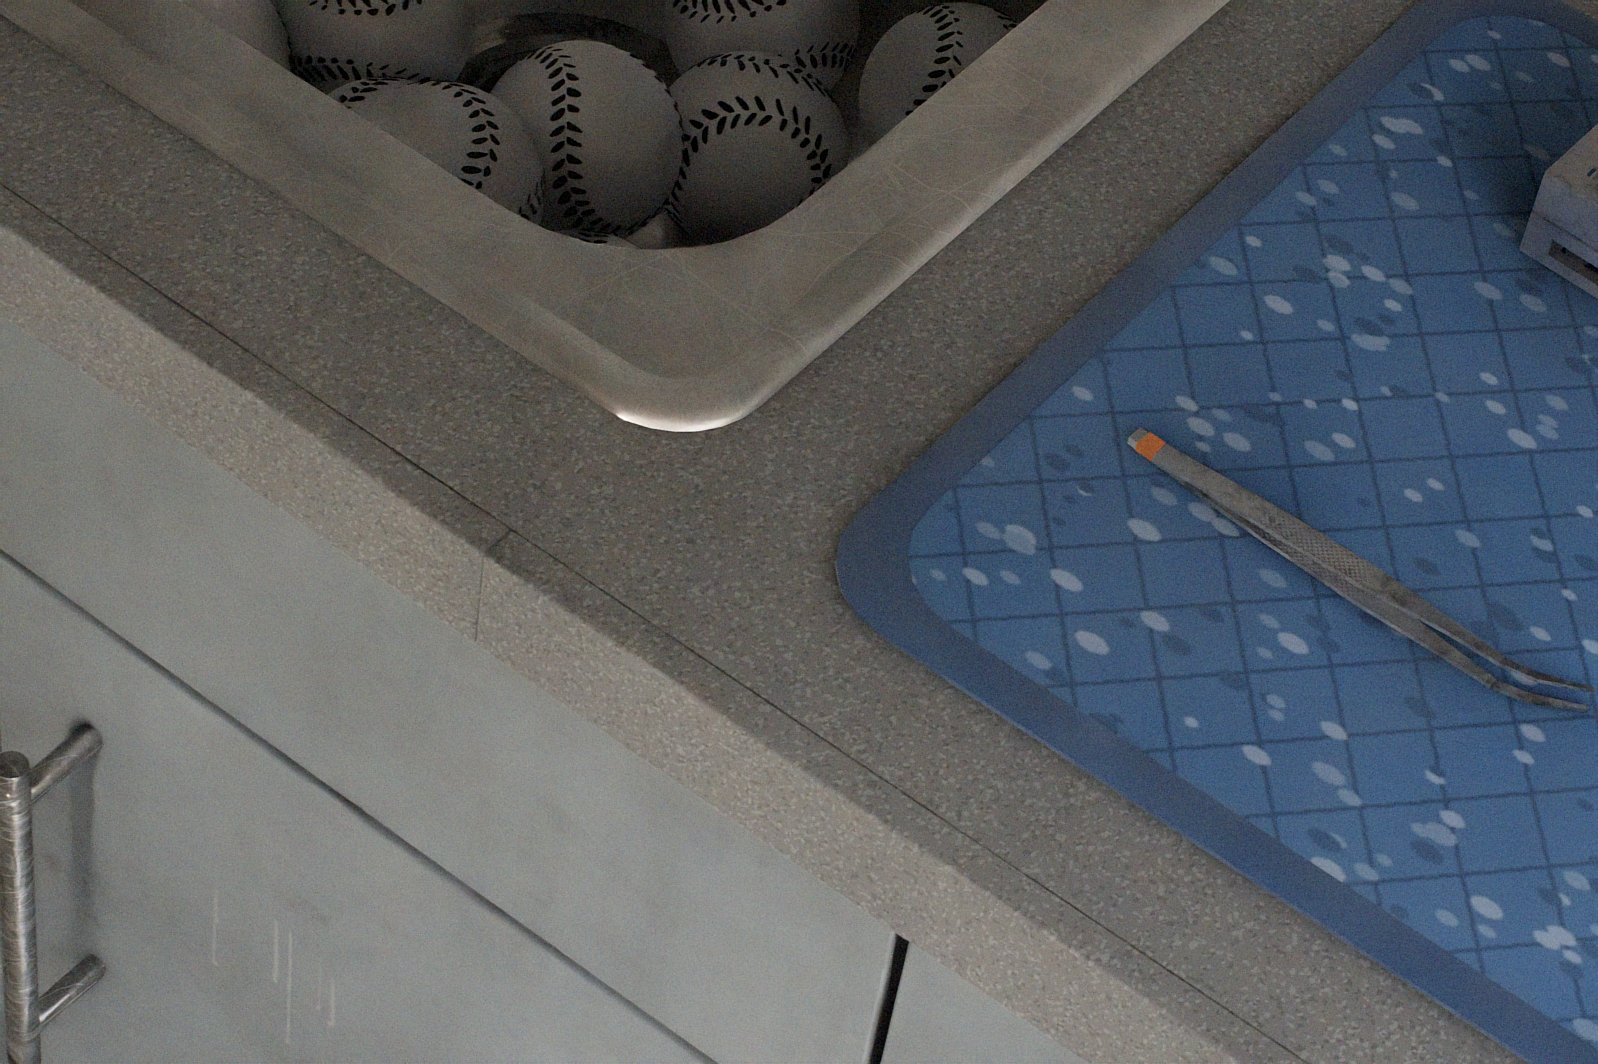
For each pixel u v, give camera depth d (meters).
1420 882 1.075
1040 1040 1.137
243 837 1.354
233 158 1.204
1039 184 1.239
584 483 1.139
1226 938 1.062
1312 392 1.188
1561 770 1.106
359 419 1.146
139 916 1.433
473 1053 1.339
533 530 1.126
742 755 1.096
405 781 1.269
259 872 1.360
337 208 1.192
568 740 1.200
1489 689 1.122
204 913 1.401
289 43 1.473
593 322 1.178
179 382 1.166
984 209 1.227
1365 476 1.169
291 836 1.333
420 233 1.192
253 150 1.204
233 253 1.182
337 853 1.321
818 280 1.199
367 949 1.344
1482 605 1.141
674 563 1.124
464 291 1.176
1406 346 1.205
